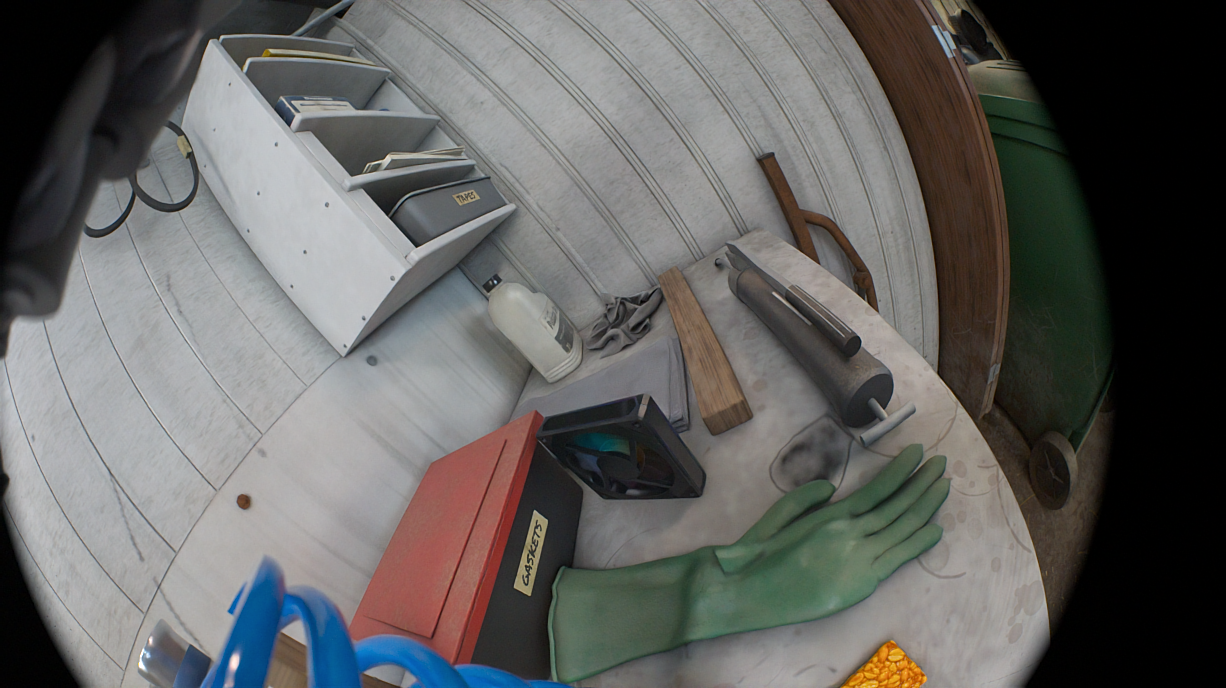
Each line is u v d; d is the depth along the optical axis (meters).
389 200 0.434
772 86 0.377
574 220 0.673
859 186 0.432
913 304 0.521
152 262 0.205
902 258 0.473
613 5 0.351
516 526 0.270
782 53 0.320
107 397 0.128
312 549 0.307
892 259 0.489
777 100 0.394
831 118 0.369
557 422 0.297
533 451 0.316
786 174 0.488
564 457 0.314
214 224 0.307
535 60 0.461
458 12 0.389
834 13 0.183
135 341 0.177
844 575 0.121
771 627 0.135
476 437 0.618
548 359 0.651
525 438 0.317
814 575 0.136
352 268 0.353
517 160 0.611
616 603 0.225
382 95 0.508
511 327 0.622
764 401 0.291
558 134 0.561
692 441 0.326
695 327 0.418
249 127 0.232
